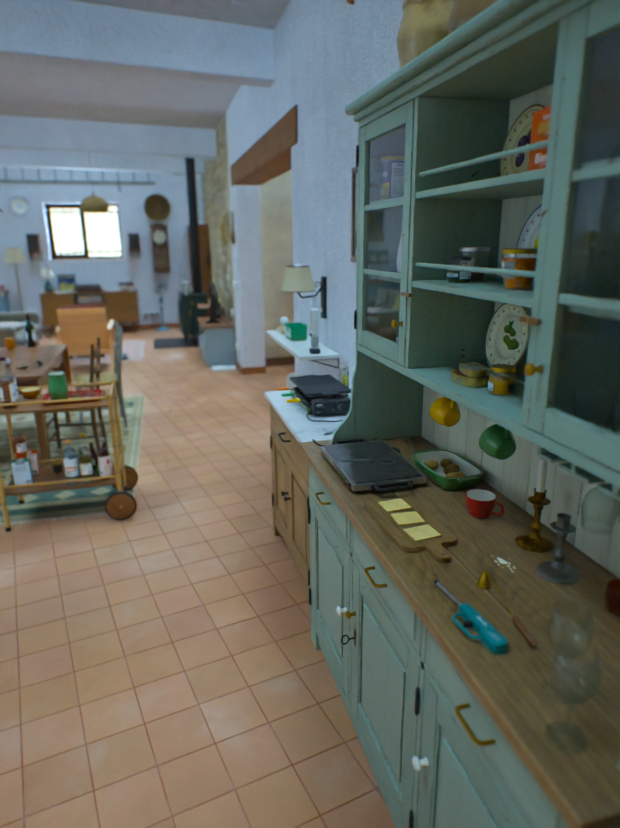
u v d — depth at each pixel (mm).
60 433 5344
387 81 1649
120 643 2550
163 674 2362
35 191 10583
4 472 4450
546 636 1179
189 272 11620
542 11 1047
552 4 1018
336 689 2273
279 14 4120
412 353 1764
